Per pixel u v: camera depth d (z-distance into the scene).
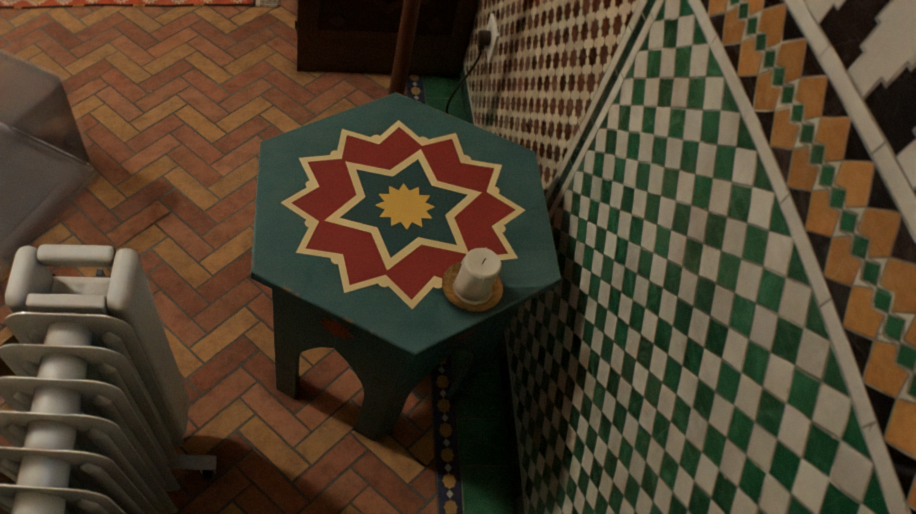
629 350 0.869
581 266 1.039
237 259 1.581
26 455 0.738
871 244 0.466
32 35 1.958
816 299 0.525
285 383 1.368
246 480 1.329
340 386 1.433
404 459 1.358
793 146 0.554
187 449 1.357
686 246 0.736
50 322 0.819
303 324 1.103
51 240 1.595
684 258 0.740
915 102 0.425
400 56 1.452
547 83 1.192
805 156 0.539
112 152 1.733
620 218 0.906
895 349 0.441
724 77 0.657
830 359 0.506
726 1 0.646
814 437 0.518
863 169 0.473
